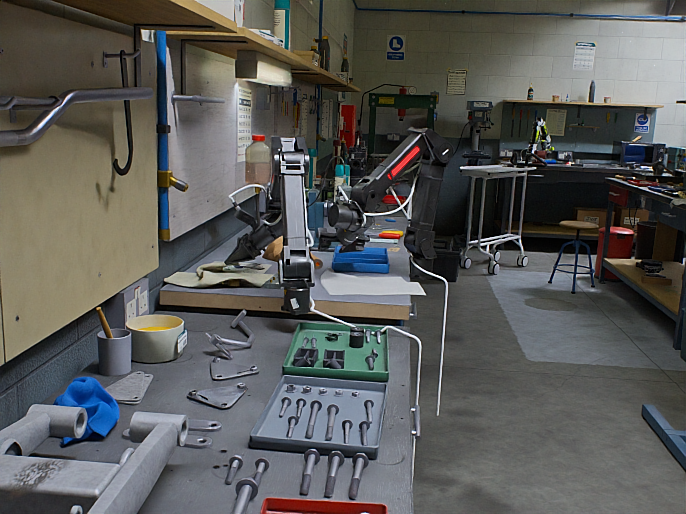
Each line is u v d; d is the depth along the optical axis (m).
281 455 1.070
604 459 2.910
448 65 7.738
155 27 1.506
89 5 1.237
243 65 2.091
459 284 5.822
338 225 1.865
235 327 1.681
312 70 3.018
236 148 2.473
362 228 1.898
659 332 4.706
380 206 3.557
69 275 1.263
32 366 1.220
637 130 7.660
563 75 7.649
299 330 1.658
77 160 1.268
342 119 6.599
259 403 1.255
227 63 2.421
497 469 2.793
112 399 1.165
